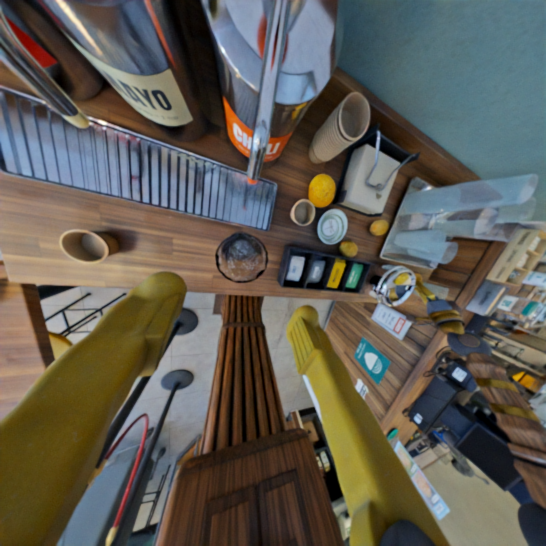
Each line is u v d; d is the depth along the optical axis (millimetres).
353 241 427
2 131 187
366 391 1182
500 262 663
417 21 168
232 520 230
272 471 292
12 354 416
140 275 294
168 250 295
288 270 366
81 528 1044
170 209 270
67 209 234
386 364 1065
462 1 149
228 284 356
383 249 451
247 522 232
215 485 261
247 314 838
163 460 1782
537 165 324
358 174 316
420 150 335
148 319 51
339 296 484
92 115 211
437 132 299
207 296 1278
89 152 214
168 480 1934
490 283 685
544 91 202
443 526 1548
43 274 251
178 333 1277
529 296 927
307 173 327
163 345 51
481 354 330
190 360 1437
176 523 221
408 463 1060
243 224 319
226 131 229
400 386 967
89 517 1083
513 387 287
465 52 183
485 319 764
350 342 1396
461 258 771
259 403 412
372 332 1201
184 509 233
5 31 70
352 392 60
